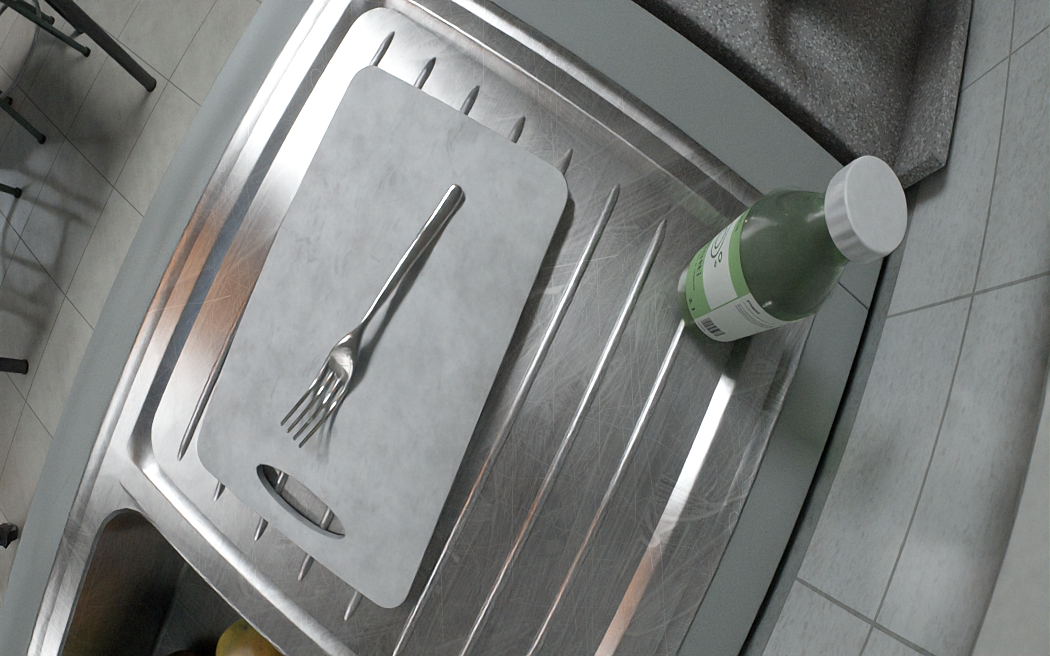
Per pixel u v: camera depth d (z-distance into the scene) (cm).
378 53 40.1
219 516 35.8
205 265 37.4
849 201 18.3
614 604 35.6
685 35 43.3
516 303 36.8
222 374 35.8
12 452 120.2
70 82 135.2
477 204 37.6
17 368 119.3
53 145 132.4
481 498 36.4
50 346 124.6
